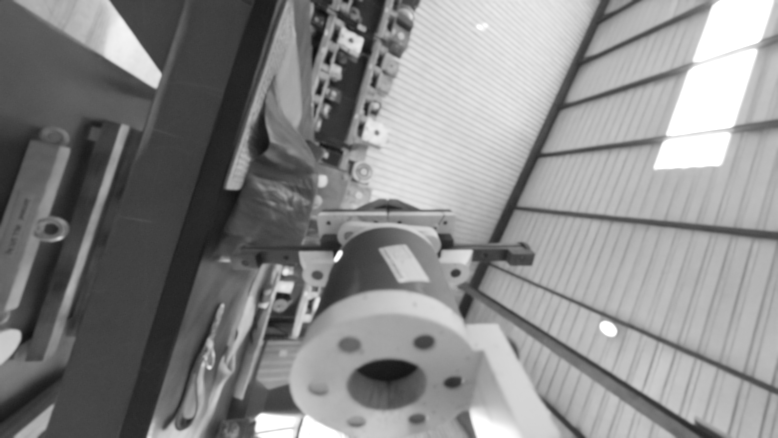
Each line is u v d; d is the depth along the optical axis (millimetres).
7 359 676
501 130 6283
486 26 5809
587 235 4680
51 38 569
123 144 791
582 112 6331
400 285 61
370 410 64
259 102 232
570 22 7153
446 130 5540
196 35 222
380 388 70
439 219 127
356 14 3933
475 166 5996
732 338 2772
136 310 219
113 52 933
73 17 773
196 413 267
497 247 126
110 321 212
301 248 122
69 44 608
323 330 53
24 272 603
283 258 120
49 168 598
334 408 63
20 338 634
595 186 5016
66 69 617
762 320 2673
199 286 220
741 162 3414
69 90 637
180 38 218
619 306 3732
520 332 4802
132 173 211
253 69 211
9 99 527
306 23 343
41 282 708
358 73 4454
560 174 5907
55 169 607
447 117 5524
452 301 69
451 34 5400
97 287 207
